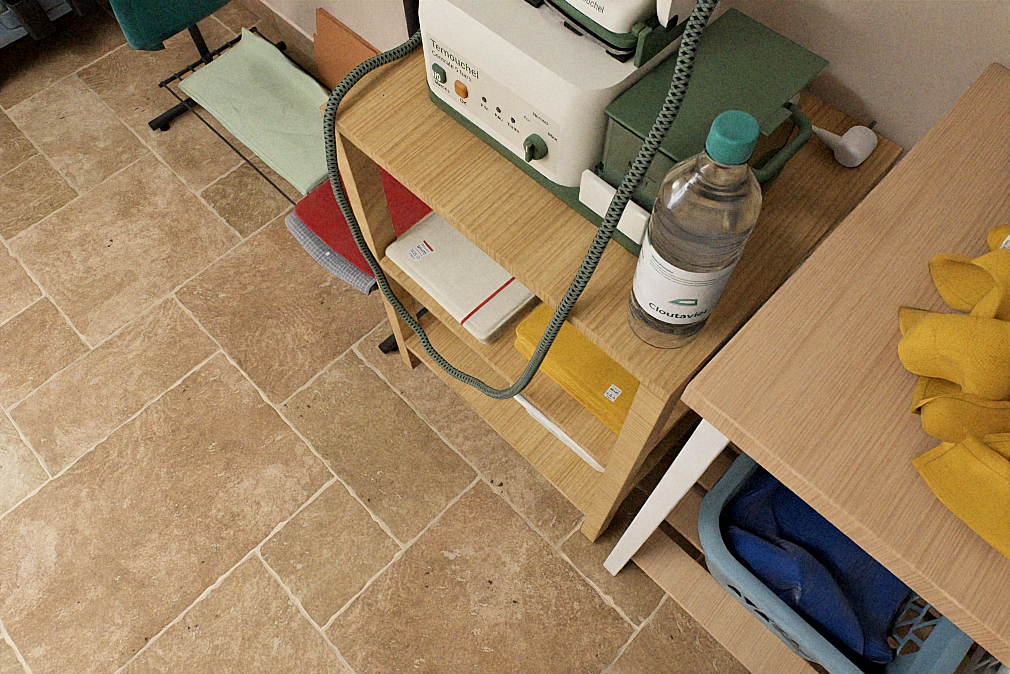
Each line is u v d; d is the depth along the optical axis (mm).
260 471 1410
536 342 1006
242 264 1646
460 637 1261
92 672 1243
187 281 1627
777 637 1102
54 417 1472
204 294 1609
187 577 1317
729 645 1098
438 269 1085
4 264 1656
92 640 1268
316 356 1530
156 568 1325
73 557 1337
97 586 1311
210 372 1515
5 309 1598
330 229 1454
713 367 537
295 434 1446
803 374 533
